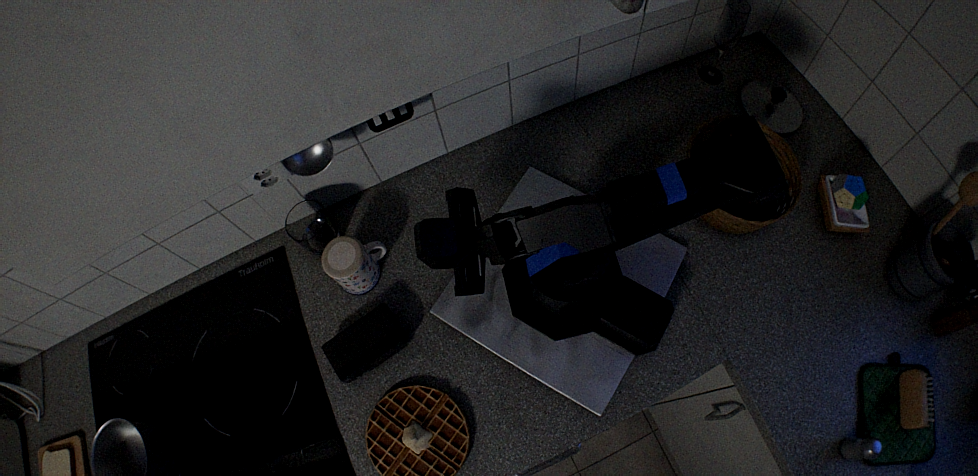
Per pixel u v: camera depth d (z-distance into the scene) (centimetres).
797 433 65.0
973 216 64.3
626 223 63.6
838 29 80.8
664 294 77.2
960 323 61.5
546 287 71.5
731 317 75.2
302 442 72.0
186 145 23.5
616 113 95.8
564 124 95.6
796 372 69.5
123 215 25.0
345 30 22.6
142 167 23.0
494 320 78.2
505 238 59.4
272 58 21.8
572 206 54.4
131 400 76.6
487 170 92.4
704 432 100.8
